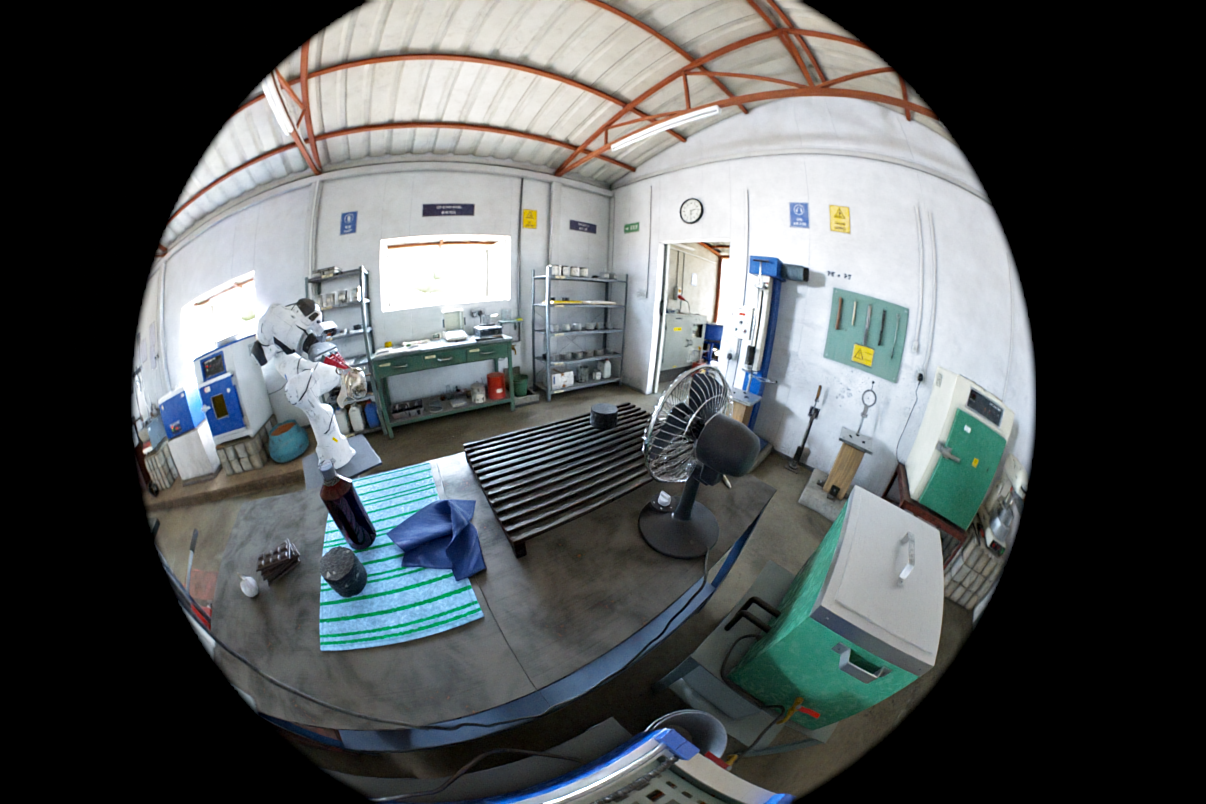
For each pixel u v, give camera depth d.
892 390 1.261
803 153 1.241
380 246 2.109
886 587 0.196
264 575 0.228
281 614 0.192
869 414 1.474
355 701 0.132
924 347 0.933
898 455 1.227
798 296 1.860
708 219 2.374
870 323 1.338
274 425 1.706
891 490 1.269
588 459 0.789
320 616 0.250
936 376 0.822
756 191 1.826
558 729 0.503
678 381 0.467
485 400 2.946
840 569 0.284
